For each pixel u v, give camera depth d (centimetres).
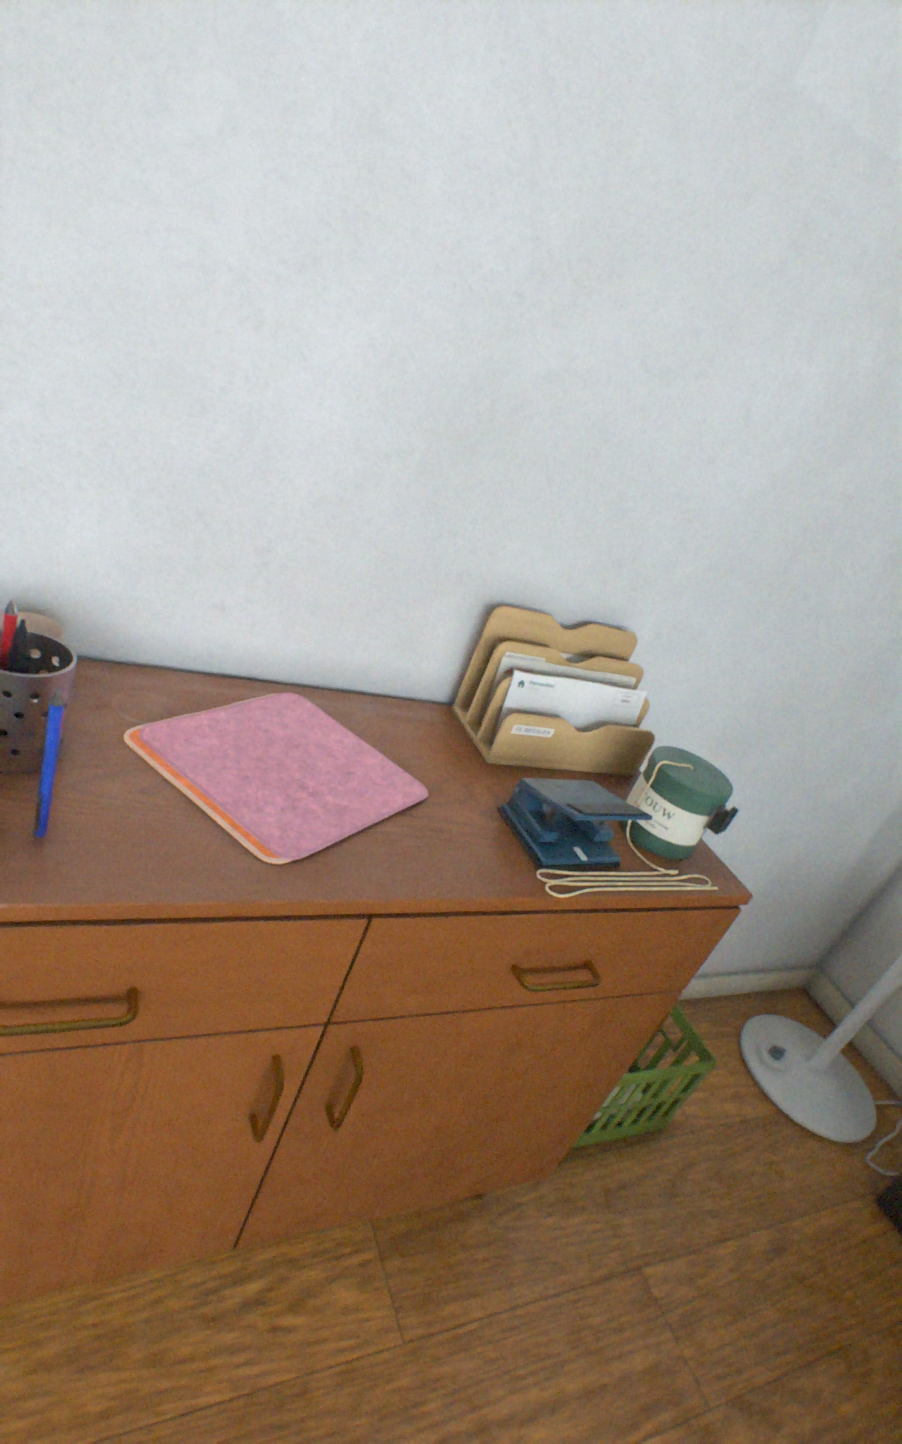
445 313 80.3
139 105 62.9
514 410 89.0
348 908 68.3
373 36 65.6
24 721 64.2
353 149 69.6
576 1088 105.2
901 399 108.0
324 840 72.8
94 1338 95.2
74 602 83.7
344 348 78.8
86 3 58.6
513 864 81.1
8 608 63.2
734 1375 117.8
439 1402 101.9
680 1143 151.2
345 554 91.7
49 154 62.7
